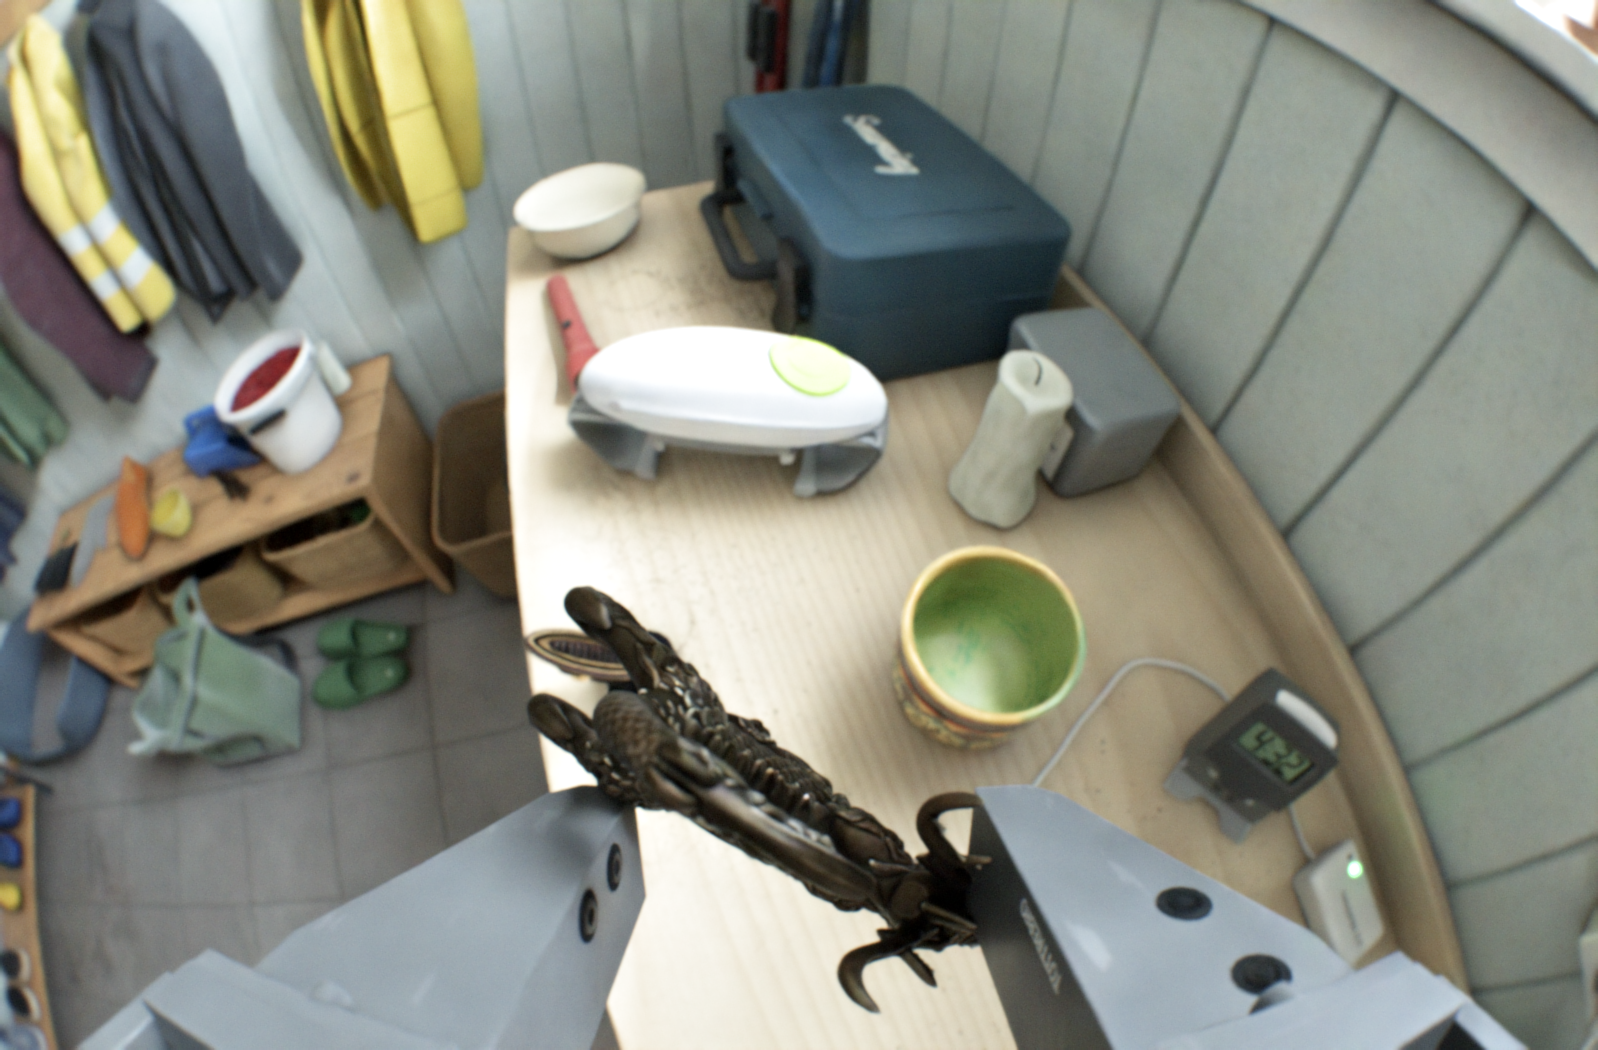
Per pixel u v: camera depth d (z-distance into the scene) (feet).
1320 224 0.865
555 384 1.627
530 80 2.815
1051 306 1.781
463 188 2.964
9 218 1.230
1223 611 1.291
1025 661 1.145
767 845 0.234
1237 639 1.253
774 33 2.513
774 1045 0.859
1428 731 0.838
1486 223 0.515
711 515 1.411
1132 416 1.241
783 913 0.988
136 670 3.908
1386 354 0.821
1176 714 1.168
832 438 1.238
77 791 3.169
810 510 1.420
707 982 0.918
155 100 1.529
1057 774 1.115
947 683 1.147
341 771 3.759
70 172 1.387
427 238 2.977
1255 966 0.167
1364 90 0.626
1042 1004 0.214
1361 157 0.709
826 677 1.221
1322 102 0.727
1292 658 1.182
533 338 1.731
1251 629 1.265
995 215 1.380
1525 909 0.512
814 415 1.194
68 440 2.820
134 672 3.870
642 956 0.937
